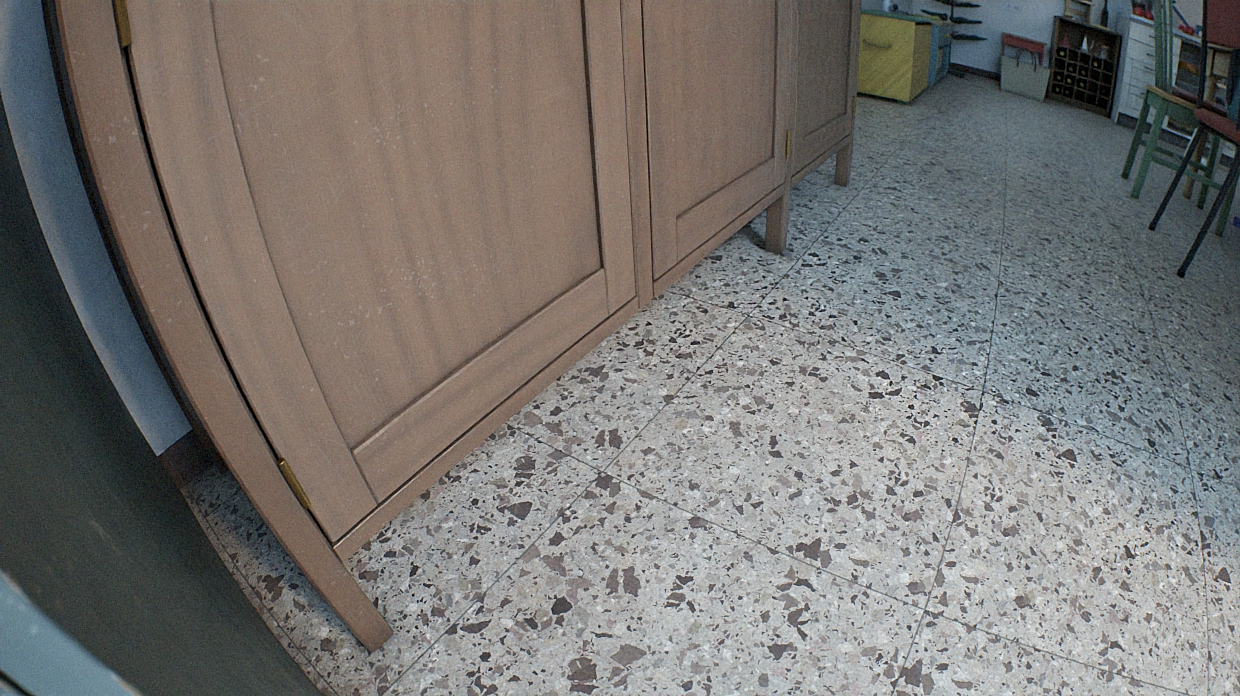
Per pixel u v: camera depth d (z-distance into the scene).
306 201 0.325
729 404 0.774
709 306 0.975
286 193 0.310
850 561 0.561
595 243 0.616
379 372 0.424
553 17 0.448
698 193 0.776
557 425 0.754
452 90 0.394
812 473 0.667
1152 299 0.973
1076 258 1.128
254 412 0.329
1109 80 3.088
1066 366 0.798
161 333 0.254
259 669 0.259
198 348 0.279
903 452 0.682
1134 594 0.453
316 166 0.322
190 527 0.461
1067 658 0.418
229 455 0.315
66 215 0.414
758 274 1.061
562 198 0.547
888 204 1.352
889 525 0.594
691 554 0.585
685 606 0.534
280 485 0.357
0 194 0.193
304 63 0.285
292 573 0.553
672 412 0.767
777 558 0.573
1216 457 0.584
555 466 0.695
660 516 0.629
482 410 0.534
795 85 0.950
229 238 0.279
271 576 0.546
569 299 0.598
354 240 0.369
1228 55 1.145
